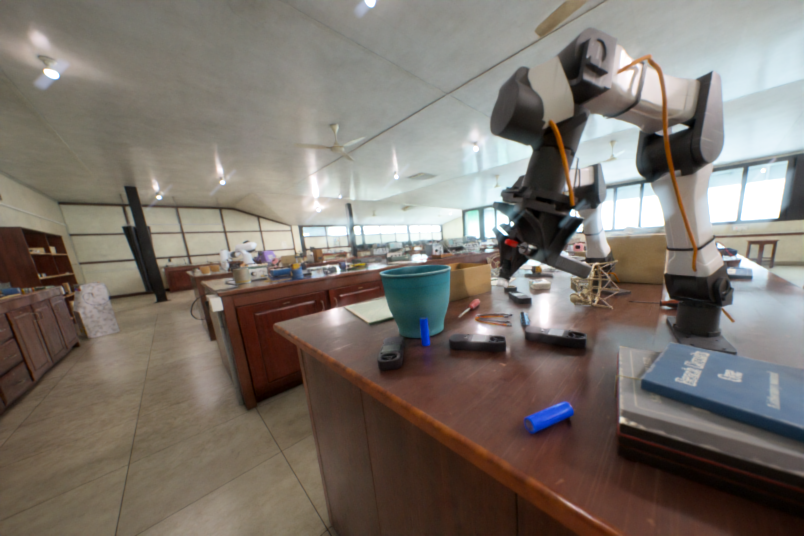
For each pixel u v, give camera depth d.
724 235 6.148
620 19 2.273
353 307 0.953
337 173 6.390
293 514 1.076
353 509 0.797
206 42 2.202
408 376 0.447
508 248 0.721
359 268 2.635
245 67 2.530
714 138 0.382
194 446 1.504
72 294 5.157
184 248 9.116
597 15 2.213
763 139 4.901
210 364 2.630
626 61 0.325
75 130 3.479
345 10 1.997
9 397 1.989
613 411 0.326
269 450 1.433
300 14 1.998
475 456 0.286
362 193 9.066
